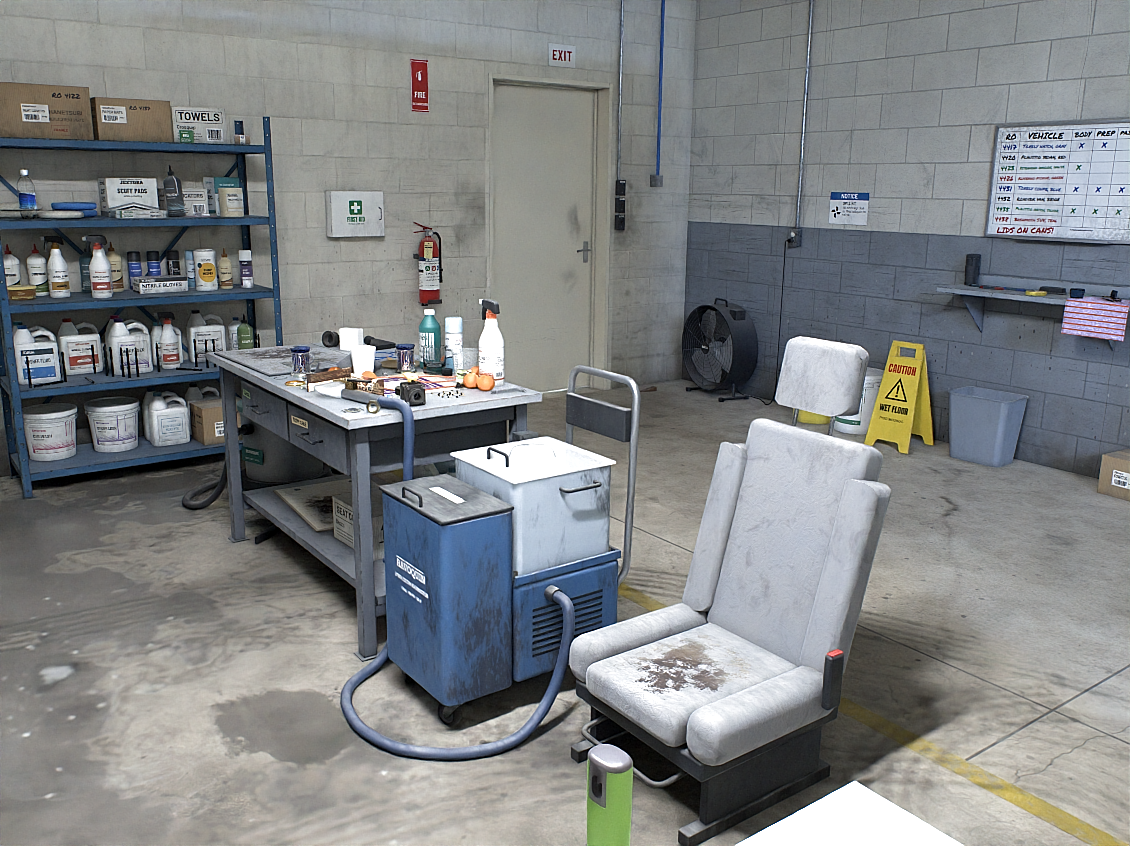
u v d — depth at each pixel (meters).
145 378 4.854
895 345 5.677
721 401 6.856
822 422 6.259
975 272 5.457
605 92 6.752
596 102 6.826
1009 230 5.337
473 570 2.596
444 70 5.965
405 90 5.842
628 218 7.034
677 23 6.948
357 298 5.922
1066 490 4.934
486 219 6.343
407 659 2.801
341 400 3.130
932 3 5.542
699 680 2.384
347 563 3.369
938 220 5.688
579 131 6.826
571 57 6.477
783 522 2.558
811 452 2.515
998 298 5.452
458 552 2.556
